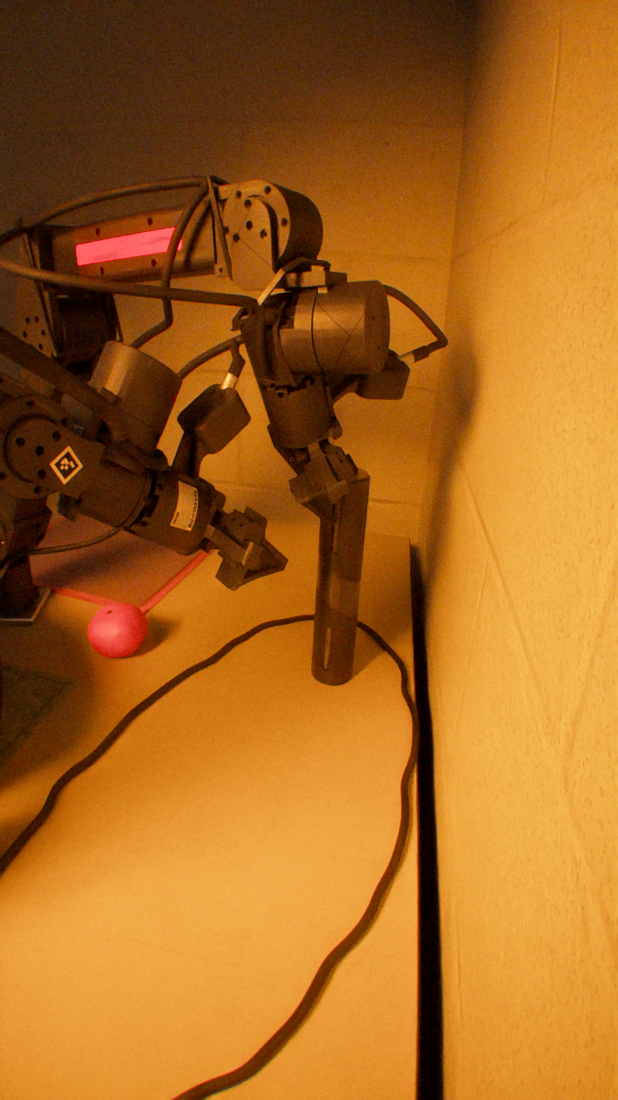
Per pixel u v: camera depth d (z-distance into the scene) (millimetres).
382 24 824
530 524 297
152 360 388
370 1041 317
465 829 373
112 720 562
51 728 544
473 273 624
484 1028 254
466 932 326
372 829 463
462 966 322
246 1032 318
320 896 407
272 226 391
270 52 864
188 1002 332
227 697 604
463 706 436
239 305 392
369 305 390
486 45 618
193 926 379
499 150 491
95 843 433
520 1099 187
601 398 209
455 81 836
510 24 453
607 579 189
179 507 429
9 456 323
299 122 896
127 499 400
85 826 447
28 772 492
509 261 415
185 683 621
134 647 646
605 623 187
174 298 368
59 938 361
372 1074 299
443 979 371
